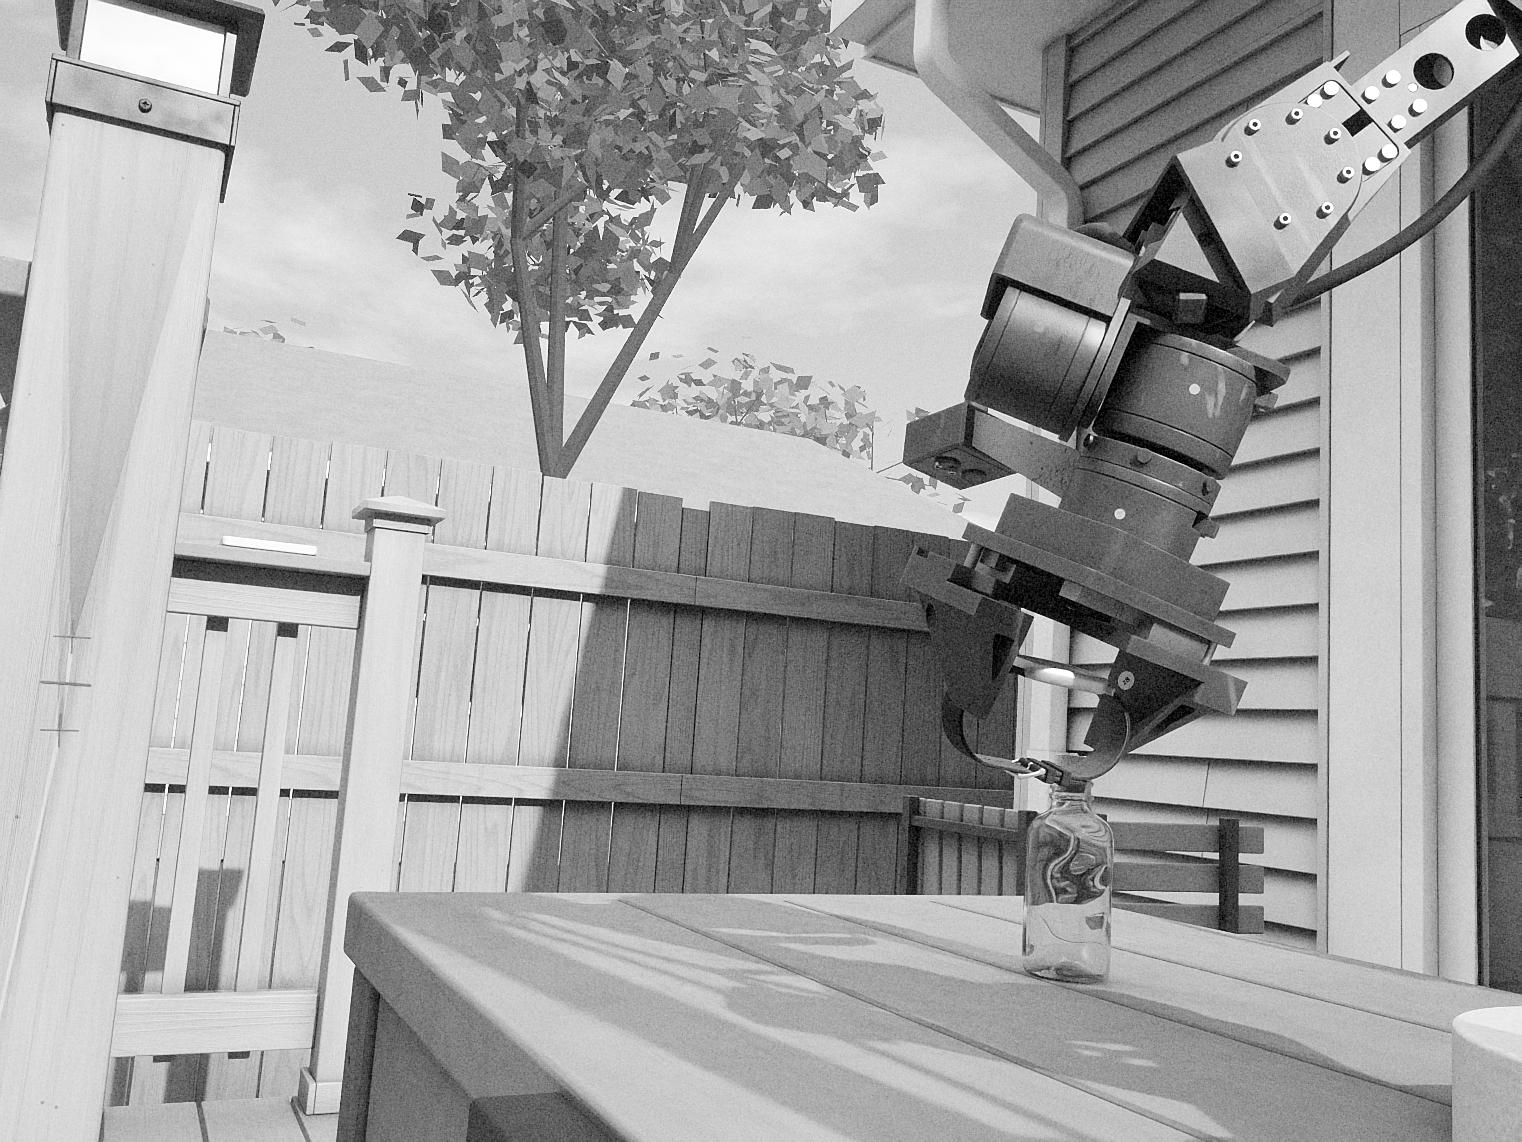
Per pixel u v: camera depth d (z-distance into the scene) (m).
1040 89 3.676
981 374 0.520
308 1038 2.165
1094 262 0.512
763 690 4.047
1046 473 0.563
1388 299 2.386
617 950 0.587
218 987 3.280
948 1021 0.480
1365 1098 0.405
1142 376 0.511
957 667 0.506
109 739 0.698
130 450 0.716
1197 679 0.531
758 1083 0.376
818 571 4.173
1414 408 2.312
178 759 3.252
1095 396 0.516
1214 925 2.400
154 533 0.718
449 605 3.631
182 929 2.131
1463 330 2.283
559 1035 0.419
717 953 0.597
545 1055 0.395
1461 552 2.236
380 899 0.700
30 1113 0.667
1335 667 2.395
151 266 0.730
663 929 0.659
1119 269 0.511
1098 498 0.512
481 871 3.604
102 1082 0.683
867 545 4.266
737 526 4.058
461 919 0.648
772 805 3.979
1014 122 3.157
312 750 3.434
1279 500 2.575
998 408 0.534
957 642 0.502
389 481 3.590
